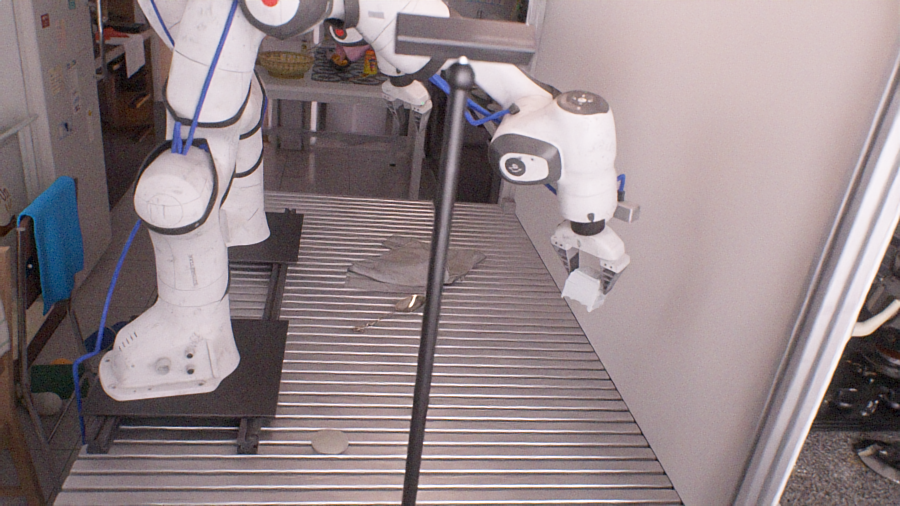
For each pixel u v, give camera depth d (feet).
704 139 3.459
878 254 2.331
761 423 2.717
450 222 2.220
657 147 3.959
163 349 3.607
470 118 3.464
